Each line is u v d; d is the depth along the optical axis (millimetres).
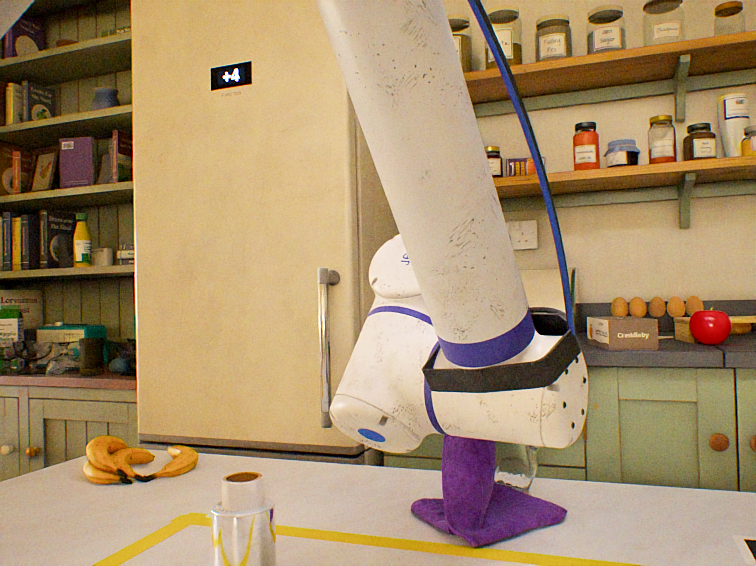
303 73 1439
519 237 1894
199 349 1528
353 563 781
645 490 1033
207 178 1526
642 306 1670
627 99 1819
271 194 1464
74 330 2225
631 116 1822
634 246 1814
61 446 2018
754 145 1541
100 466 1139
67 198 2277
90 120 2211
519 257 1928
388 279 690
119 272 2133
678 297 1647
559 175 1661
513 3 1945
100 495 1084
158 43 1584
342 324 1397
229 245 1502
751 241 1711
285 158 1453
